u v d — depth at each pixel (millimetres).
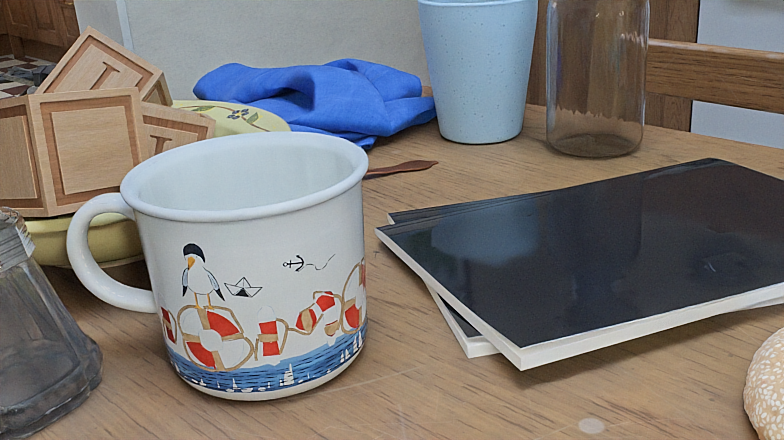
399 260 411
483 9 525
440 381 312
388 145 584
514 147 562
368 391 309
